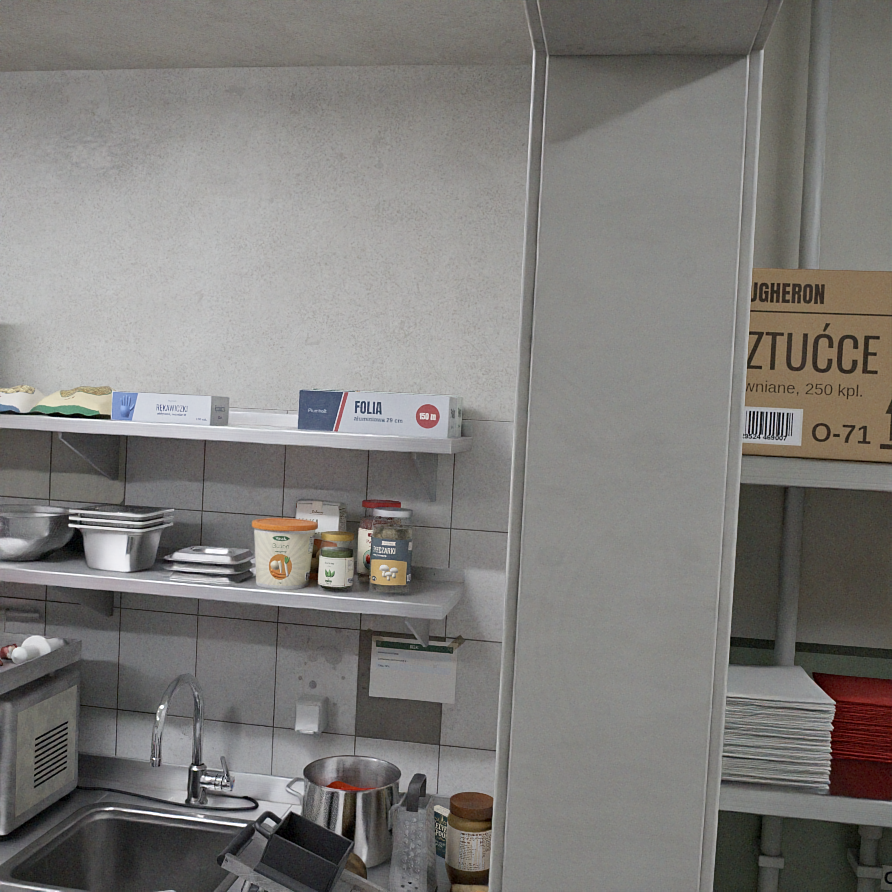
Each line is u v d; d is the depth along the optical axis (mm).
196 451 2353
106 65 2343
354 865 1864
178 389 2361
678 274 608
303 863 1661
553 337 621
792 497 1328
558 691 626
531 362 625
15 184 2419
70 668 2420
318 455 2303
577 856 626
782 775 1053
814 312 1037
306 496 2310
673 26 560
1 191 2426
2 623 2448
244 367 2332
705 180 604
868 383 1028
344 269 2287
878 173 1354
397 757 2289
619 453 616
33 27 2115
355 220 2280
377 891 1755
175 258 2354
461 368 2247
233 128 2323
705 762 612
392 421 2025
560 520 623
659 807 617
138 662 2390
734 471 609
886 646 1366
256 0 1926
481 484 2242
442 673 2264
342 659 2305
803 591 1383
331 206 2289
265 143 2311
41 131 2405
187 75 2339
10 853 1971
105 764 2382
